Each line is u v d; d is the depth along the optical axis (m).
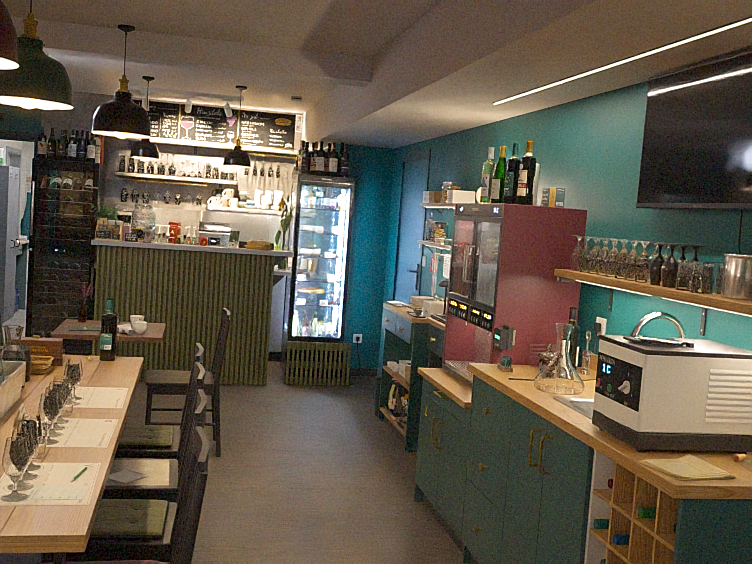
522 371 3.834
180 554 2.495
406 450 5.840
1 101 3.677
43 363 3.802
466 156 6.119
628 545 2.691
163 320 7.462
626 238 3.803
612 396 2.701
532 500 3.234
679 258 3.223
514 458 3.429
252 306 7.621
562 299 4.050
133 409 6.492
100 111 5.190
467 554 4.030
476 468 3.861
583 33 2.894
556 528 3.018
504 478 3.523
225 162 7.521
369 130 6.739
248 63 5.526
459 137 6.308
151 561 2.629
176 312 7.499
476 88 4.239
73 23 5.308
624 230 3.824
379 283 8.458
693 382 2.560
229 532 4.198
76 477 2.462
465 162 6.134
